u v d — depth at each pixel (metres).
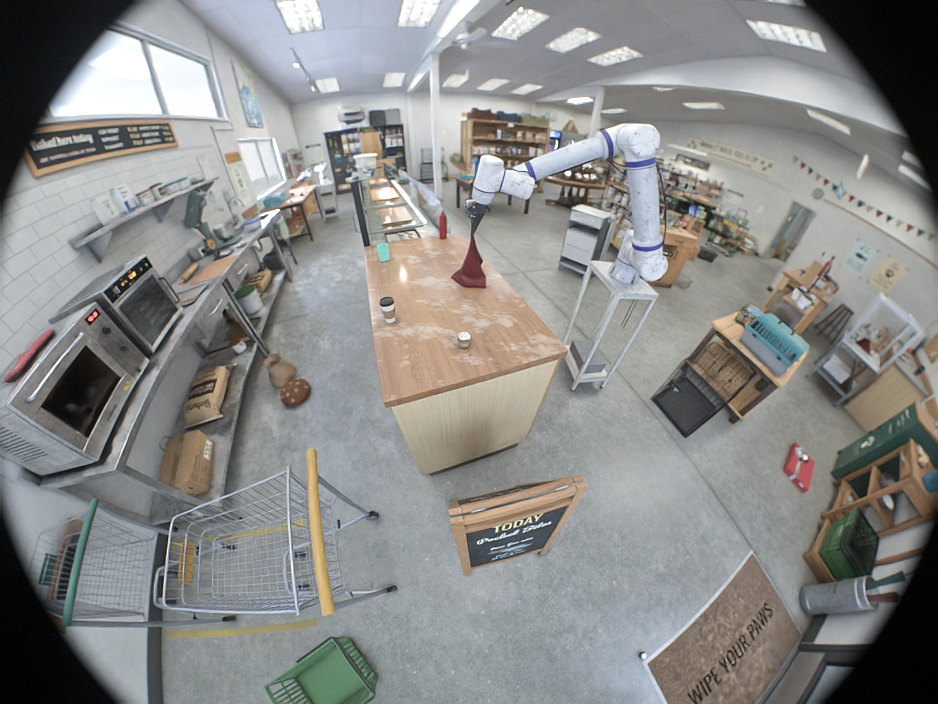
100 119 0.583
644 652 0.780
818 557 0.781
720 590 0.918
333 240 4.184
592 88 4.958
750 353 1.490
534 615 0.981
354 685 0.705
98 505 0.407
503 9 2.290
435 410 0.962
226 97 2.120
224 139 2.252
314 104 5.320
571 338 2.414
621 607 0.966
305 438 1.622
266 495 1.317
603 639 0.866
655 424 1.754
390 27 2.620
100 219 0.751
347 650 0.818
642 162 0.793
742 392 1.800
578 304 1.794
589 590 1.047
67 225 0.568
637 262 1.154
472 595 1.055
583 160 0.948
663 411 1.835
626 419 1.792
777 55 1.401
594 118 5.399
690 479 1.432
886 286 1.676
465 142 5.948
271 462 1.473
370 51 3.316
